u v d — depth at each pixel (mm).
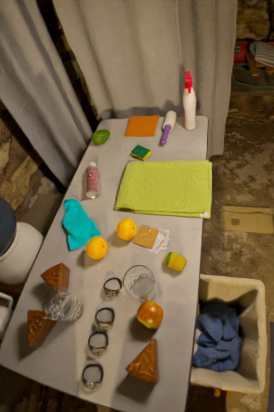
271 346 1109
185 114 1046
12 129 1105
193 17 1080
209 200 833
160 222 831
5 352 652
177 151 1032
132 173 946
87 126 1568
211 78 1283
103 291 703
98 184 1005
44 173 1374
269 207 1600
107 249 781
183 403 508
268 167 1808
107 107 1535
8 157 1076
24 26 896
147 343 610
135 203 885
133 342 618
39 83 1097
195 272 703
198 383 624
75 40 1167
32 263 856
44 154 1240
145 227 826
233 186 1766
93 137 1125
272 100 2004
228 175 1838
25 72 1022
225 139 2086
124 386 555
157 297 680
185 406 504
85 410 1085
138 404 523
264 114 2148
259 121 2148
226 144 2046
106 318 671
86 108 1788
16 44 930
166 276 713
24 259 827
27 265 837
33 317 643
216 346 872
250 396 995
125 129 1205
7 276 810
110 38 1127
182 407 503
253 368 659
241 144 2012
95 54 1198
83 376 573
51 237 885
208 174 890
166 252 760
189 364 560
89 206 940
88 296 721
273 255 1399
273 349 1098
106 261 781
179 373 552
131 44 1135
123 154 1091
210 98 1389
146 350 543
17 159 1141
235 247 1482
